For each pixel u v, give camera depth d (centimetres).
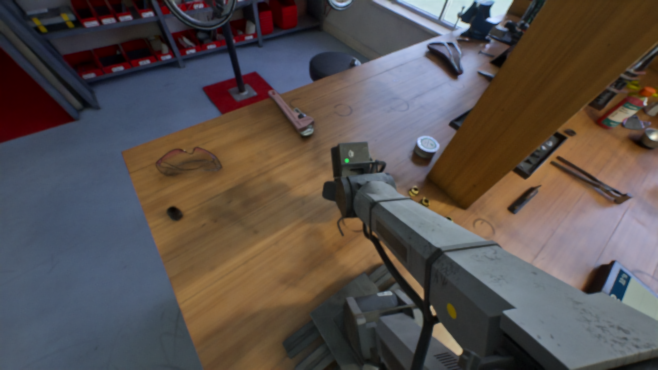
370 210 23.5
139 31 232.7
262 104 83.5
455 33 129.9
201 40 249.7
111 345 110.6
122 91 217.6
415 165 71.6
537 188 66.2
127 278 127.5
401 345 20.9
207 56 262.1
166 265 50.3
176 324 117.0
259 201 60.8
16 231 138.0
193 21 131.7
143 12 200.7
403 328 23.7
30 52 163.1
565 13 33.2
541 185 66.4
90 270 128.6
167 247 52.5
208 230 55.4
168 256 51.4
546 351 7.6
